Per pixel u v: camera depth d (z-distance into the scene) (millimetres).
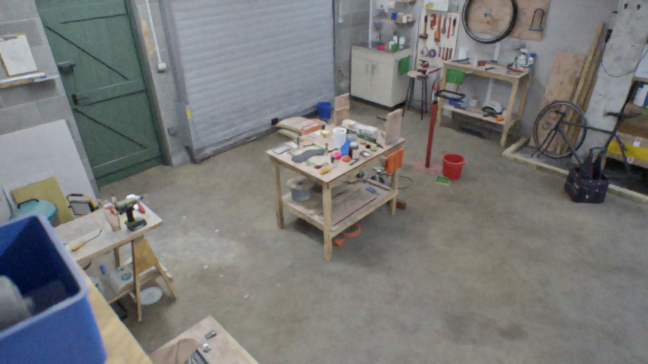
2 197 3715
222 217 4095
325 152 3434
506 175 4702
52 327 398
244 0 4854
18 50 3523
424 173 4771
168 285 3087
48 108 3839
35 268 548
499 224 3925
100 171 4532
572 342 2796
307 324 2960
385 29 6427
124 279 2927
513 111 5499
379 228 3902
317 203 3742
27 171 3807
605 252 3563
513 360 2687
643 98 4207
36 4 3583
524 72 5016
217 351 1733
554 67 4913
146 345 2831
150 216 2854
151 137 4839
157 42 4338
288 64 5627
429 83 6235
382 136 3733
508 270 3395
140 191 4537
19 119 3708
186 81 4661
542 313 3010
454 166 4531
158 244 3754
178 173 4865
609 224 3897
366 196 3794
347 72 6625
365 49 6234
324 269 3440
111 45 4196
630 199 4233
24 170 3790
